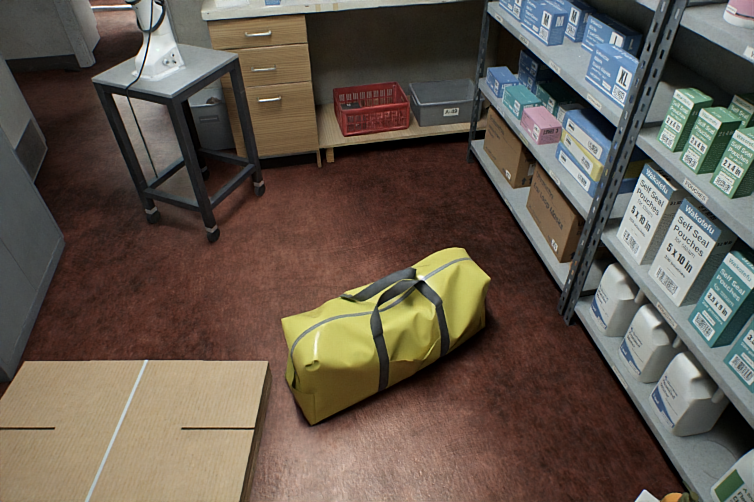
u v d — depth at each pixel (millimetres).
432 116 2980
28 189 2185
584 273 1868
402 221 2565
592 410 1776
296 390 1659
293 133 2747
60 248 2408
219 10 2260
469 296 1826
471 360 1936
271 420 1760
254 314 2119
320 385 1622
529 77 2480
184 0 2738
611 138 1769
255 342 2011
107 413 1673
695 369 1447
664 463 1634
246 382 1755
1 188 1988
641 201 1549
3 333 1869
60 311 2142
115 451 1576
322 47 3050
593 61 1688
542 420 1749
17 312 1975
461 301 1832
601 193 1690
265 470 1631
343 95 3278
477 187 2778
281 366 1925
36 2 3724
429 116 2977
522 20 2128
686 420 1512
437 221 2562
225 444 1589
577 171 1918
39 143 3004
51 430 1630
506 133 2506
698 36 1758
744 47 1097
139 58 2038
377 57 3158
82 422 1650
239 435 1610
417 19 3054
